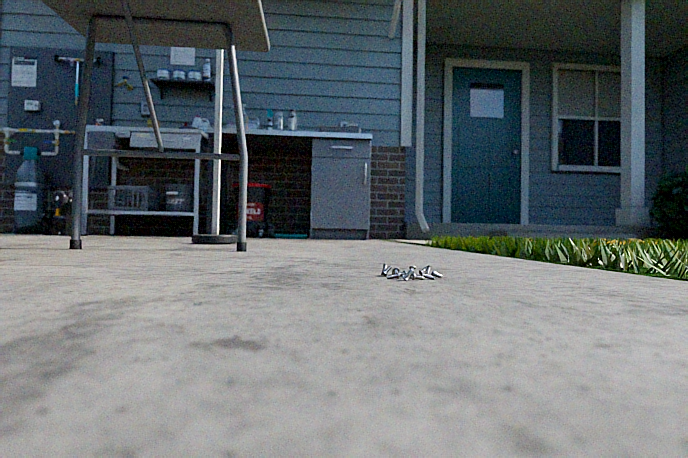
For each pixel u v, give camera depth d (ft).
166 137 10.504
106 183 11.880
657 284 1.936
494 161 17.342
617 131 17.971
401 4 12.866
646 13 14.710
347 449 0.419
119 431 0.448
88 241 6.317
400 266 2.700
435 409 0.518
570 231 12.864
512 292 1.580
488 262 3.236
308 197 12.471
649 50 17.607
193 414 0.492
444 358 0.730
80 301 1.224
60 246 4.574
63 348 0.749
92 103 11.889
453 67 17.292
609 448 0.431
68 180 11.784
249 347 0.777
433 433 0.456
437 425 0.475
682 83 17.288
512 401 0.547
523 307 1.258
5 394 0.540
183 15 3.955
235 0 3.680
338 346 0.794
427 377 0.632
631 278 2.193
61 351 0.731
